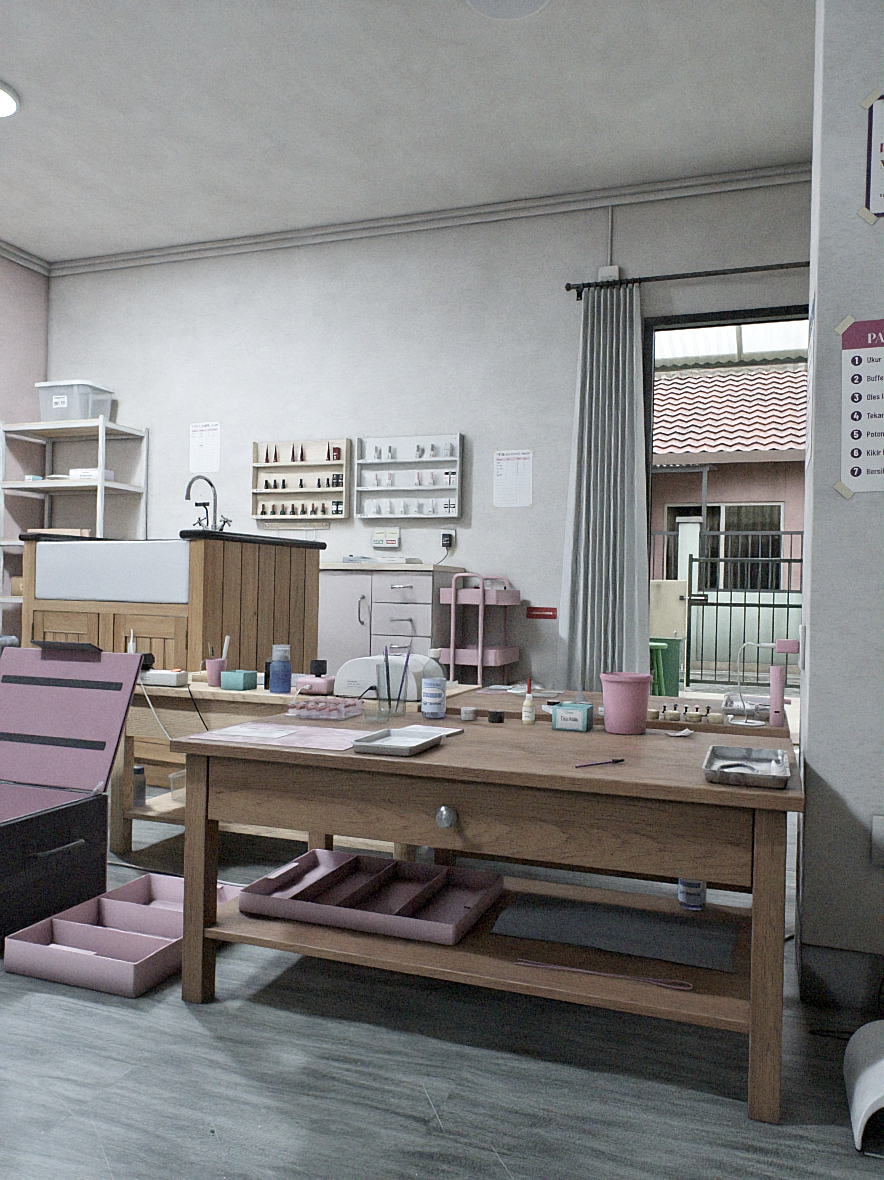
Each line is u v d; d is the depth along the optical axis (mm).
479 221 4720
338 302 5019
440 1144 1146
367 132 3966
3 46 3391
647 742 1591
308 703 1823
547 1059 1362
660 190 4402
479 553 4731
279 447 5131
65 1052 1352
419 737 1544
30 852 1763
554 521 4594
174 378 5391
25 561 3484
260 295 5191
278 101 3731
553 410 4598
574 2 3069
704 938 1517
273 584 3390
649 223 4437
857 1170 1112
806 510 1765
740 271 4220
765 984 1209
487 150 4103
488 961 1405
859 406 1554
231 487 5252
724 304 4315
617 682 1671
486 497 4719
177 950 1638
